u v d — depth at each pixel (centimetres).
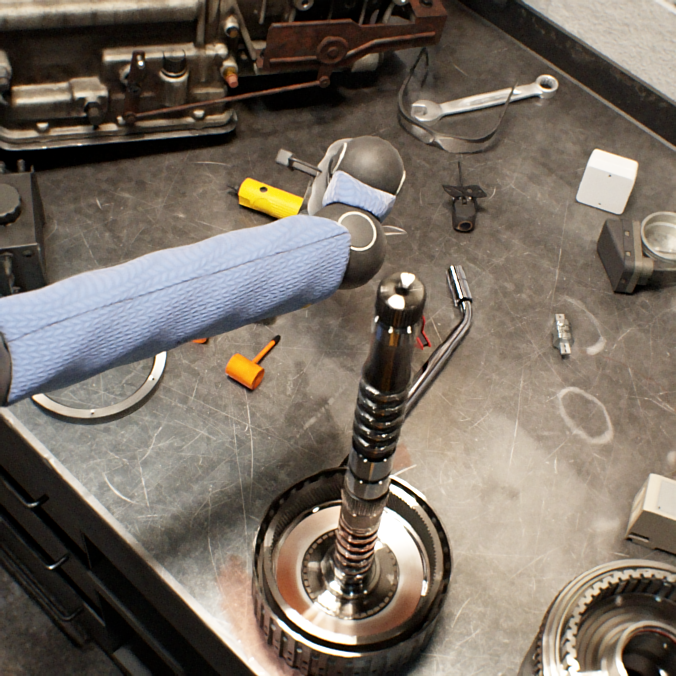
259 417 157.1
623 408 162.3
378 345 98.8
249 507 149.5
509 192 183.4
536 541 149.9
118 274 107.5
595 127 192.9
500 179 184.8
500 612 144.1
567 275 174.9
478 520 150.9
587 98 196.7
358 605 137.1
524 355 166.1
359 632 135.4
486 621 143.3
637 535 149.8
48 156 180.4
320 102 191.4
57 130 172.5
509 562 148.0
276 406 158.3
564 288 173.4
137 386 158.4
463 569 147.0
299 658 135.5
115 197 176.8
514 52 201.8
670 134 190.4
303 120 188.8
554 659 124.5
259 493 150.8
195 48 170.4
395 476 153.6
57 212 174.3
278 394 159.4
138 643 219.9
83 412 153.4
